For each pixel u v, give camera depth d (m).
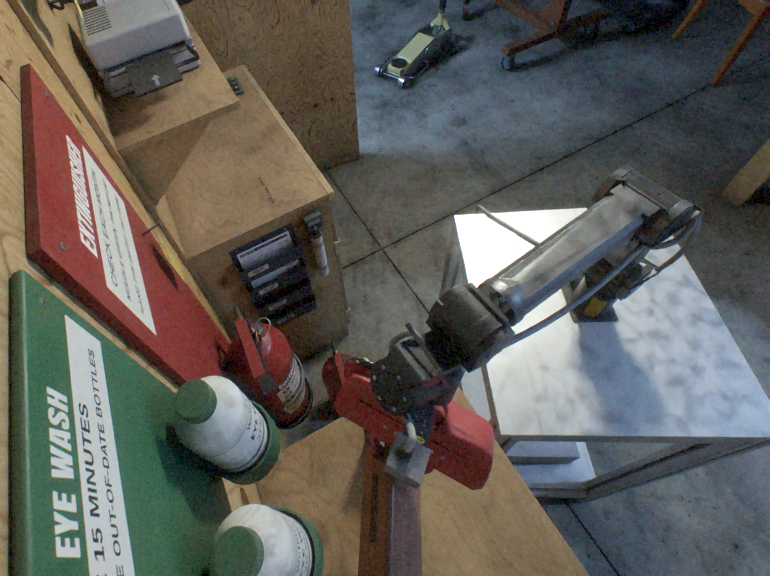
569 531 1.360
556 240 0.499
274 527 0.349
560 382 0.784
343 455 0.763
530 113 2.527
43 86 0.522
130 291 0.496
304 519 0.445
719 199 2.007
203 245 1.095
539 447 1.296
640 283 0.709
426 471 0.559
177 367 0.548
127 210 0.668
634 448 1.468
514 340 0.492
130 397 0.370
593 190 2.135
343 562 0.673
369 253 2.092
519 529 0.667
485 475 0.511
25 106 0.453
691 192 2.051
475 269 0.946
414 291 1.937
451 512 0.692
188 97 0.876
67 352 0.298
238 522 0.350
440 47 2.941
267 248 1.188
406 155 2.458
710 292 1.752
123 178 0.815
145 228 0.742
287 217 1.149
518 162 2.312
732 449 0.759
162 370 0.518
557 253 0.489
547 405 0.764
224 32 1.744
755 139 2.188
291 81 1.991
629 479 1.077
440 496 0.707
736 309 1.698
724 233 1.900
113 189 0.637
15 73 0.484
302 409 1.122
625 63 2.680
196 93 0.881
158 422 0.407
